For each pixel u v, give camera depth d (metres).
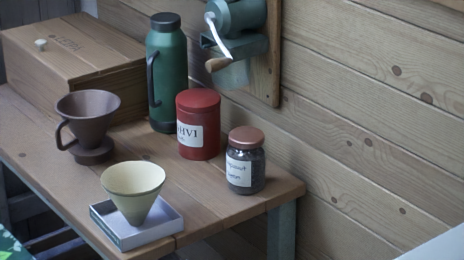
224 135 1.954
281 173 1.804
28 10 2.310
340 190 1.692
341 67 1.586
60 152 1.888
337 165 1.678
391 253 1.622
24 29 2.136
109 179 1.615
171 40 1.862
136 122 2.013
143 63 1.982
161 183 1.570
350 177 1.656
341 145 1.650
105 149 1.837
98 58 1.972
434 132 1.443
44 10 2.339
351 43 1.545
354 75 1.563
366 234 1.666
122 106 1.989
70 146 1.792
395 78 1.481
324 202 1.749
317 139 1.705
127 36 2.091
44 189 1.759
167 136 1.951
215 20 1.659
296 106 1.730
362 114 1.576
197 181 1.777
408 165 1.516
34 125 2.002
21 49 2.036
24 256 1.586
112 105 1.841
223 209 1.684
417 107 1.458
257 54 1.703
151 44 1.870
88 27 2.145
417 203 1.525
